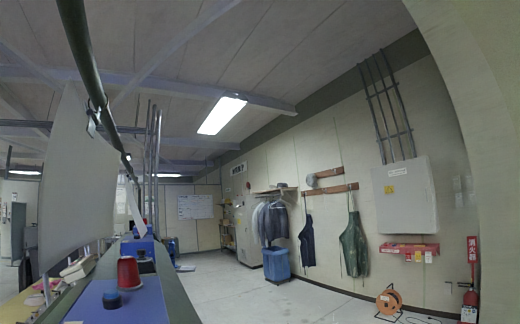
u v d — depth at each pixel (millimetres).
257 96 3046
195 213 5707
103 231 311
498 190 380
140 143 4009
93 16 1218
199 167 8252
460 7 433
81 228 224
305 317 1902
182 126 3903
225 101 2493
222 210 6185
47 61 1485
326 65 2378
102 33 1422
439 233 1460
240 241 4288
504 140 370
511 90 343
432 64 1551
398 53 1863
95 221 284
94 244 4054
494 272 347
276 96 3113
